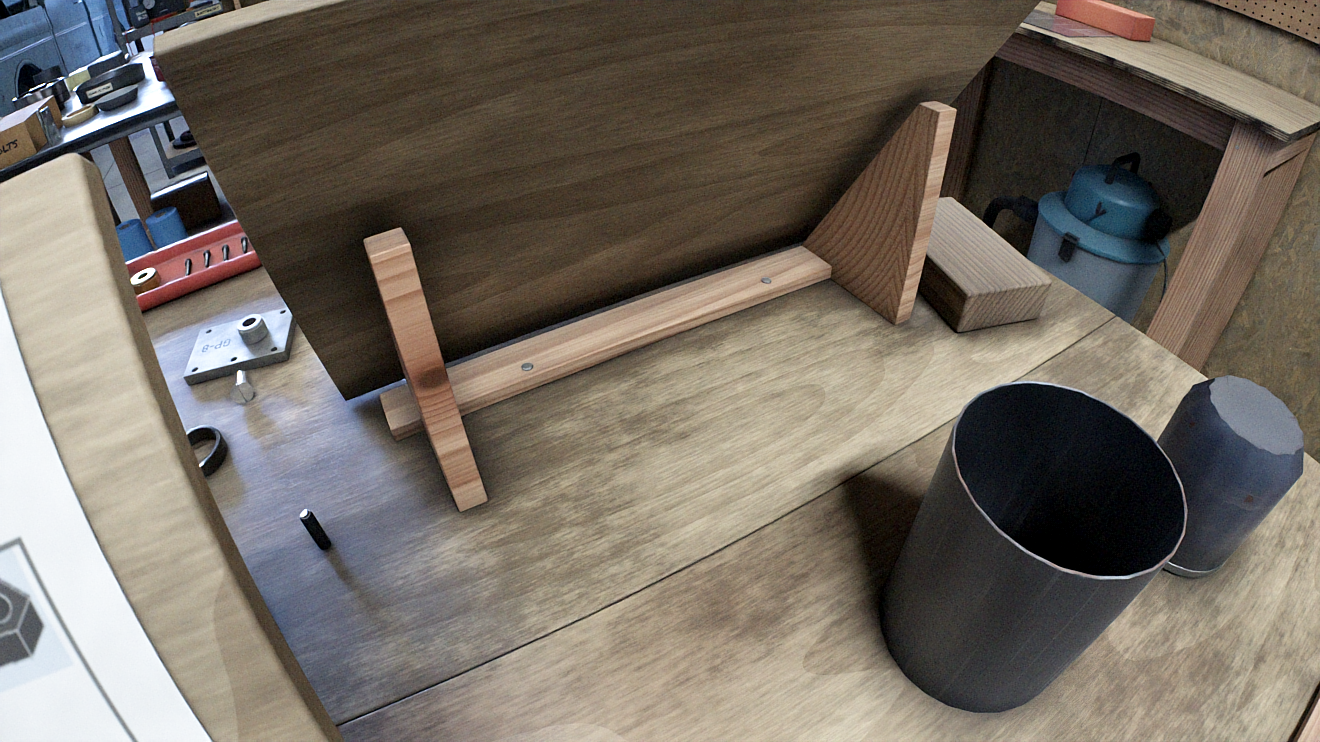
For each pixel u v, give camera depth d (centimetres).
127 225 178.8
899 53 33.1
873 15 28.7
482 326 43.4
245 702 7.5
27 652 6.1
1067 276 155.0
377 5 17.0
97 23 469.8
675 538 34.9
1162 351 45.3
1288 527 31.6
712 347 46.9
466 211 30.0
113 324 6.5
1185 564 29.7
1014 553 19.9
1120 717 25.1
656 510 36.4
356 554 34.3
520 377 43.3
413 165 25.0
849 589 32.0
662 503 36.7
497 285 38.8
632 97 27.6
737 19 25.3
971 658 24.0
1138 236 143.5
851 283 51.1
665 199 38.4
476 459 39.5
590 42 23.1
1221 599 28.8
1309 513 32.2
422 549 34.6
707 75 28.3
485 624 31.2
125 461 6.7
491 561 34.0
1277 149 94.3
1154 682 26.1
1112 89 120.1
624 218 38.4
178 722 7.0
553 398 43.4
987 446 28.2
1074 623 20.4
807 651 29.6
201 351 47.5
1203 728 23.8
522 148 27.5
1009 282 45.9
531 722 27.4
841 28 28.8
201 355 47.1
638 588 32.7
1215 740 23.2
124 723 6.7
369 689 28.4
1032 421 27.0
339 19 16.8
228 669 7.4
